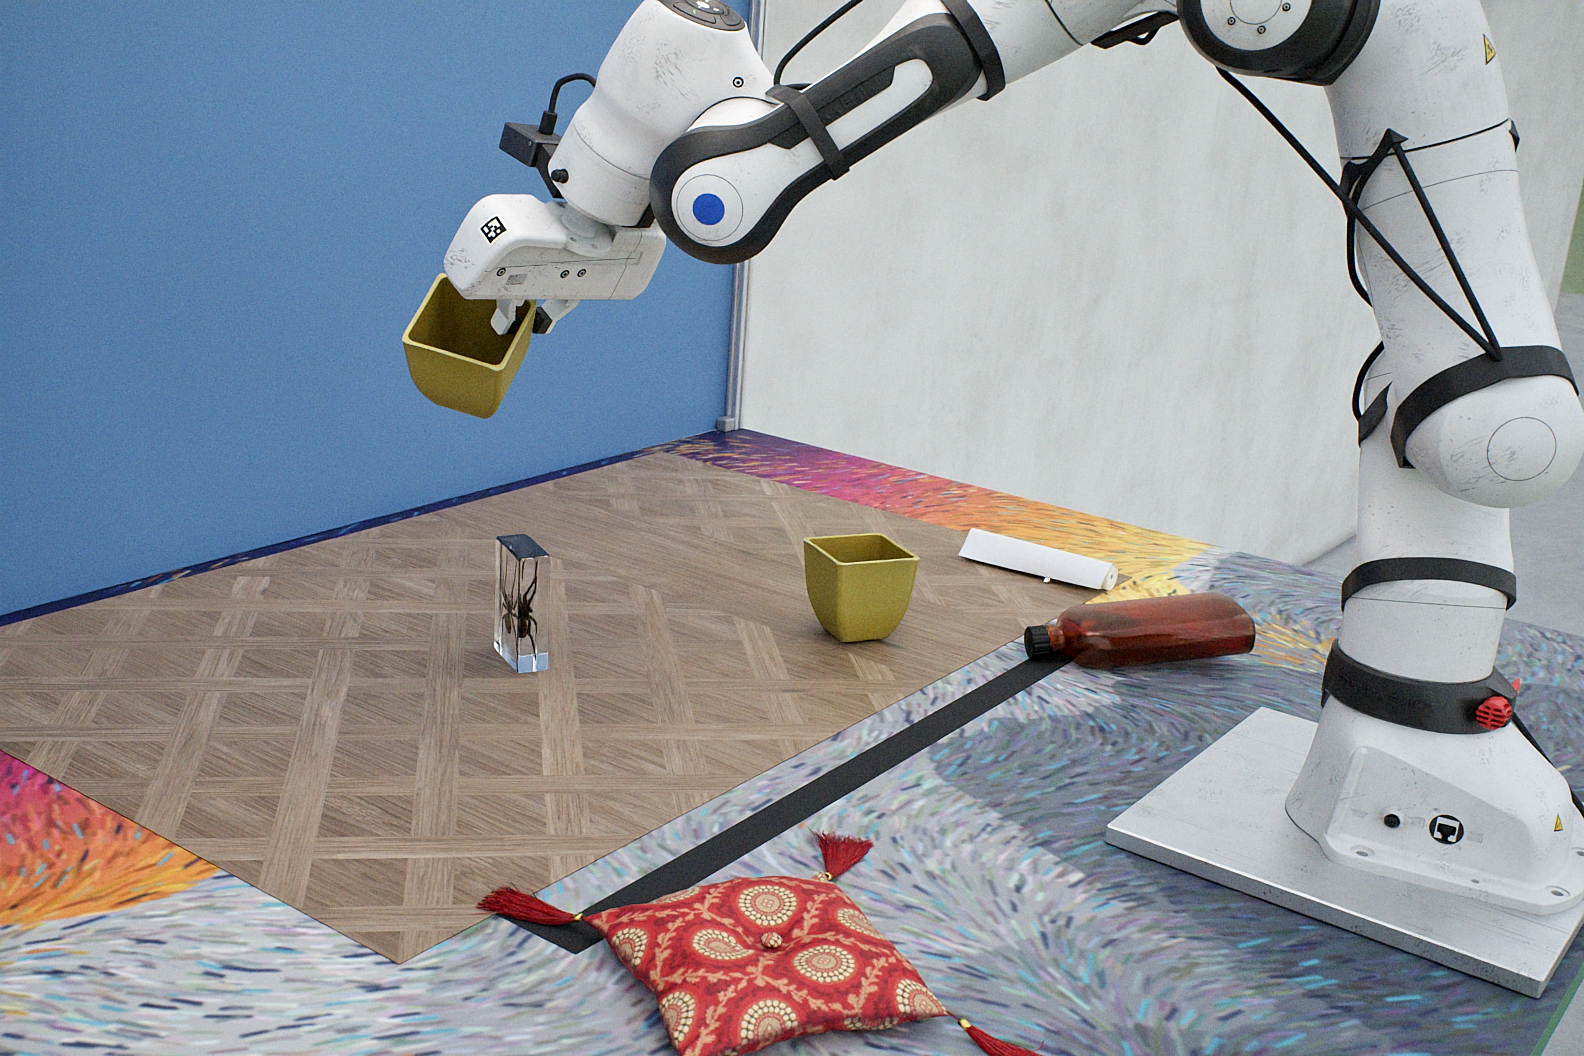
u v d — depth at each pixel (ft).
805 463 7.481
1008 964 3.706
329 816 4.133
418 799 4.247
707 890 3.666
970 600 5.913
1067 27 3.862
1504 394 3.616
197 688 4.793
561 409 7.042
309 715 4.672
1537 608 15.636
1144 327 12.206
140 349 5.380
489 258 4.318
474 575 5.826
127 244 5.253
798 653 5.340
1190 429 13.348
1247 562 6.542
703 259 4.136
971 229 9.980
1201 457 13.673
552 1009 3.435
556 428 7.046
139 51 5.126
